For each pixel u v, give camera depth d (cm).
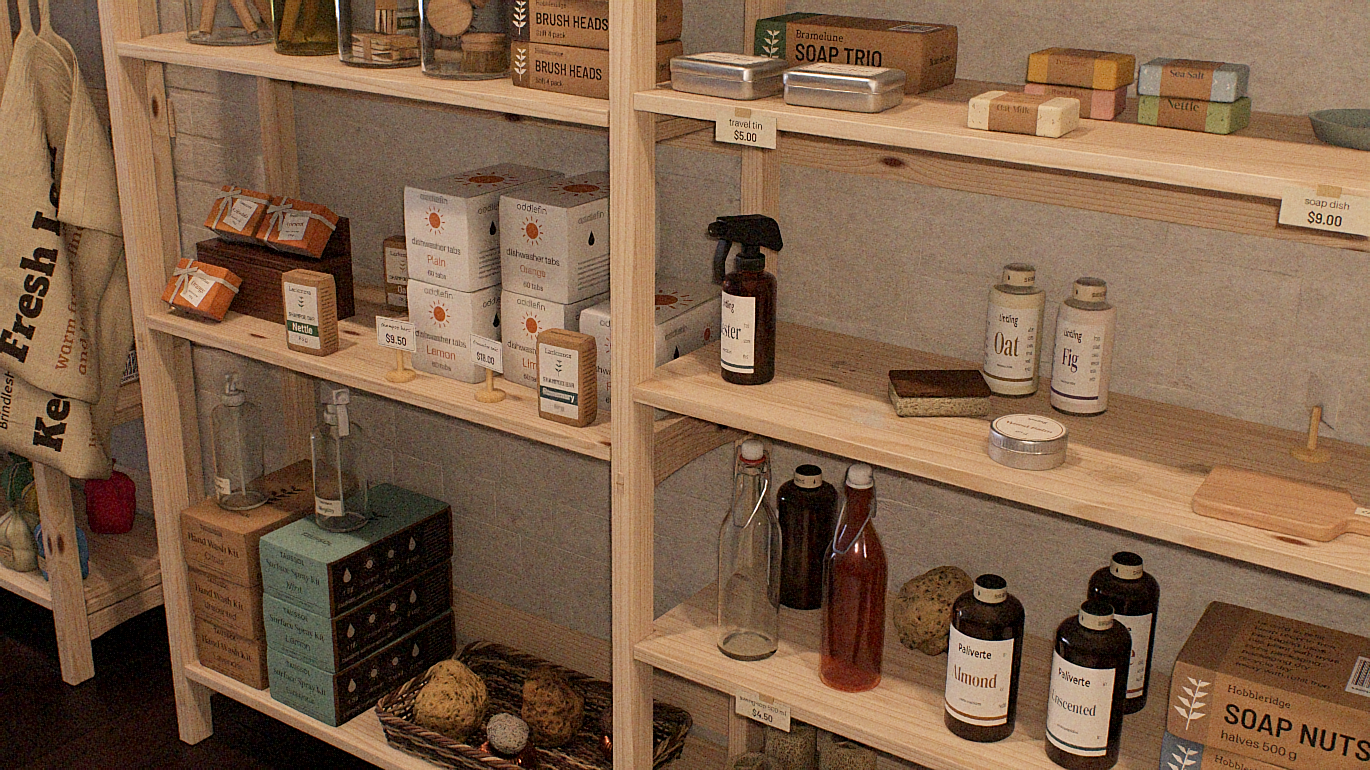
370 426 248.3
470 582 244.8
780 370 178.9
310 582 219.6
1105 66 148.8
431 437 240.8
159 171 255.0
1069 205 170.7
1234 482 146.2
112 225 234.6
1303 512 140.0
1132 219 168.2
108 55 210.8
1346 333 158.7
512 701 231.0
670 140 198.8
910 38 161.7
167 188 256.9
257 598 229.5
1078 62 150.1
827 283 192.5
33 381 237.3
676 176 201.0
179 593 237.2
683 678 222.8
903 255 185.3
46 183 232.1
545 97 172.4
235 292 219.3
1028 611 188.6
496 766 207.6
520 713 228.1
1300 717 145.4
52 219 233.4
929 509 193.0
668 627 188.4
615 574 182.8
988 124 144.8
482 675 237.0
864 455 158.4
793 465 203.1
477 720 220.7
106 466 250.9
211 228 224.1
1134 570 167.3
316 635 221.9
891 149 181.3
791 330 192.6
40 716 253.4
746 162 187.7
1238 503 141.7
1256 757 148.8
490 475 236.0
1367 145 138.0
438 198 191.5
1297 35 153.6
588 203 187.6
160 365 225.8
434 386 196.0
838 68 156.8
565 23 172.1
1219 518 142.1
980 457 155.4
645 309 172.6
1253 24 155.6
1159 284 168.3
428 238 194.4
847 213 188.1
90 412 244.9
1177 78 145.1
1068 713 159.1
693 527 215.4
